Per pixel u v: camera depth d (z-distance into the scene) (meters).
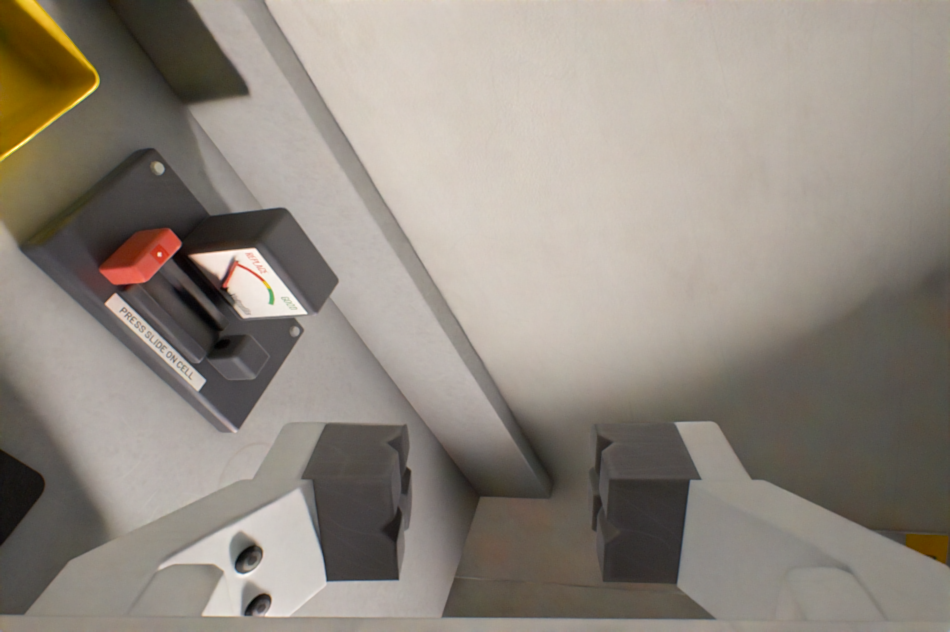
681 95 0.363
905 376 0.484
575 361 0.539
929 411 0.506
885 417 0.519
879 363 0.479
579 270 0.468
